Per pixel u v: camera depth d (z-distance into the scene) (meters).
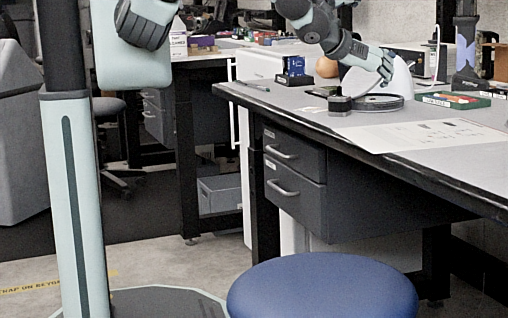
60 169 1.585
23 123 3.378
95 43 1.519
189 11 4.976
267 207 2.073
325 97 1.735
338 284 1.253
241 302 1.237
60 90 1.560
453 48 2.009
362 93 1.538
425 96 1.637
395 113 1.535
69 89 1.564
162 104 3.085
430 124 1.403
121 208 3.576
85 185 1.605
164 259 2.898
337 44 1.401
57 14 1.525
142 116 5.711
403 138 1.294
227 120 3.200
